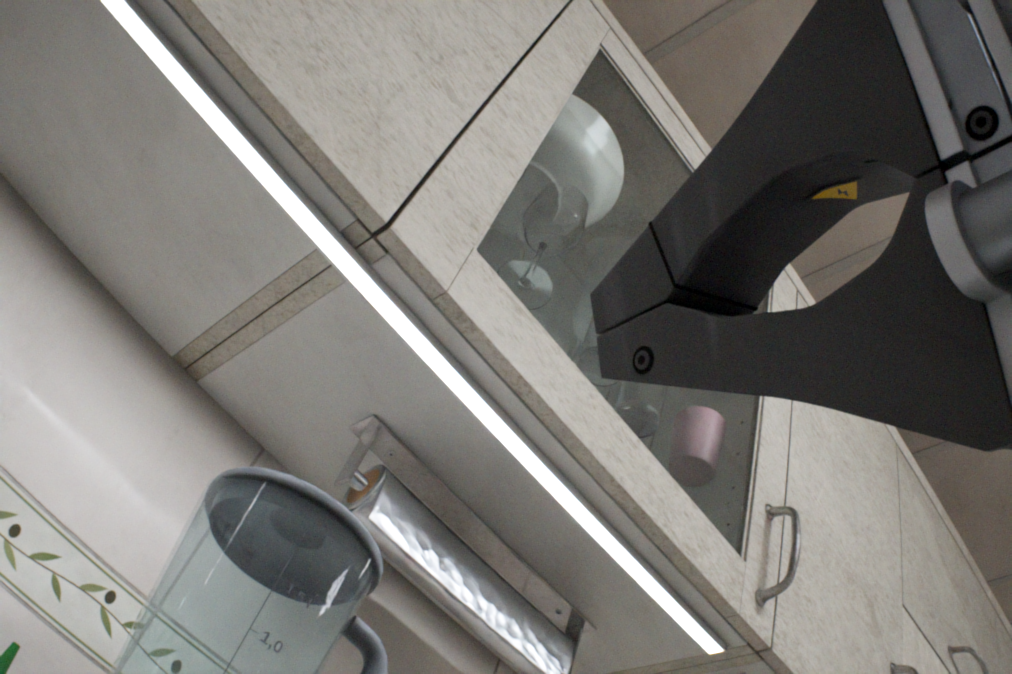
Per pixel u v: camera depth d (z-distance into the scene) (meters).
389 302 0.710
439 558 0.776
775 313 0.140
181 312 0.803
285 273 0.734
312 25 0.698
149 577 0.734
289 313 0.762
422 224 0.709
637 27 1.610
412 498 0.790
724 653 0.905
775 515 0.988
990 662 1.582
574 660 0.989
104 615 0.684
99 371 0.777
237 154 0.659
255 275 0.746
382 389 0.788
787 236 0.160
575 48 1.100
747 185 0.148
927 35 0.124
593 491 0.796
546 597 0.914
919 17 0.126
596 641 0.951
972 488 2.061
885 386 0.121
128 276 0.794
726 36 1.573
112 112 0.678
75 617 0.662
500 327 0.736
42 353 0.735
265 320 0.776
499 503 0.842
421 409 0.790
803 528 1.062
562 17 1.111
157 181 0.711
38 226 0.777
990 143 0.114
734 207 0.150
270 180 0.666
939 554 1.528
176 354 0.844
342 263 0.698
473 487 0.838
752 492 0.994
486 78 0.888
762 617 0.891
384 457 0.841
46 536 0.672
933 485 2.090
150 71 0.643
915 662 1.225
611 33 1.226
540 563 0.885
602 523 0.806
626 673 0.979
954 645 1.413
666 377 0.157
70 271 0.790
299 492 0.596
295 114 0.640
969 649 1.361
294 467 0.901
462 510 0.858
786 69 0.143
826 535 1.114
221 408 0.873
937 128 0.120
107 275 0.802
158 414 0.811
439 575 0.764
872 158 0.130
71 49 0.649
